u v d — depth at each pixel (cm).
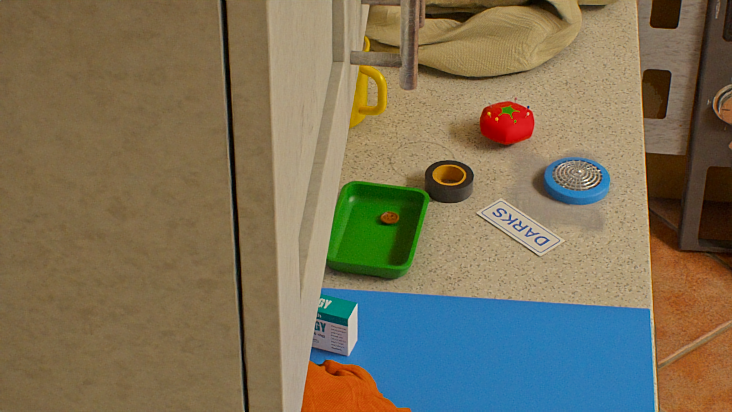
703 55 299.0
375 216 186.0
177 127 75.2
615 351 168.4
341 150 110.5
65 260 80.7
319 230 99.1
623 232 184.4
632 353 168.2
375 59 112.3
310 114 97.7
